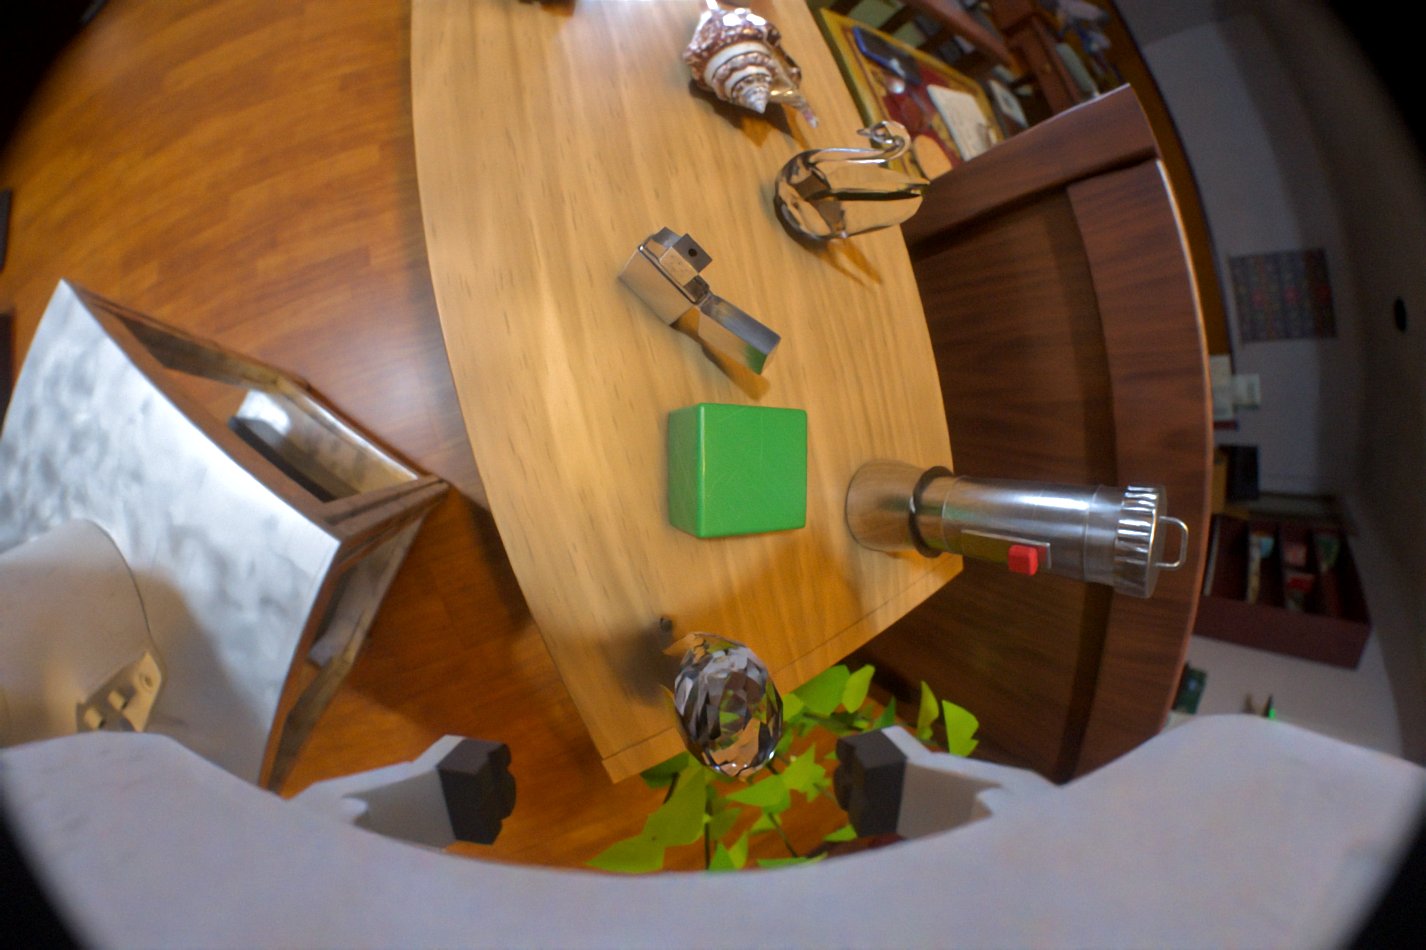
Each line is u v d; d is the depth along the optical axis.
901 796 0.067
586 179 0.190
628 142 0.197
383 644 0.675
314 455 0.499
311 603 0.211
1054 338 0.279
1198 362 0.169
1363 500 1.265
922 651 0.562
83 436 0.104
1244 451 2.598
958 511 0.207
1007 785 0.051
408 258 0.649
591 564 0.208
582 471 0.203
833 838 0.452
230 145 0.396
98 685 0.079
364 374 0.638
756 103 0.197
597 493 0.207
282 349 0.552
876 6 0.595
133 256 0.319
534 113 0.172
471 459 0.744
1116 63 2.280
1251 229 1.962
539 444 0.194
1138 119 0.131
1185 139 2.160
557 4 0.163
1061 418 0.296
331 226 0.563
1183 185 2.435
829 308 0.263
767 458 0.201
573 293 0.194
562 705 0.843
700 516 0.189
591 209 0.193
